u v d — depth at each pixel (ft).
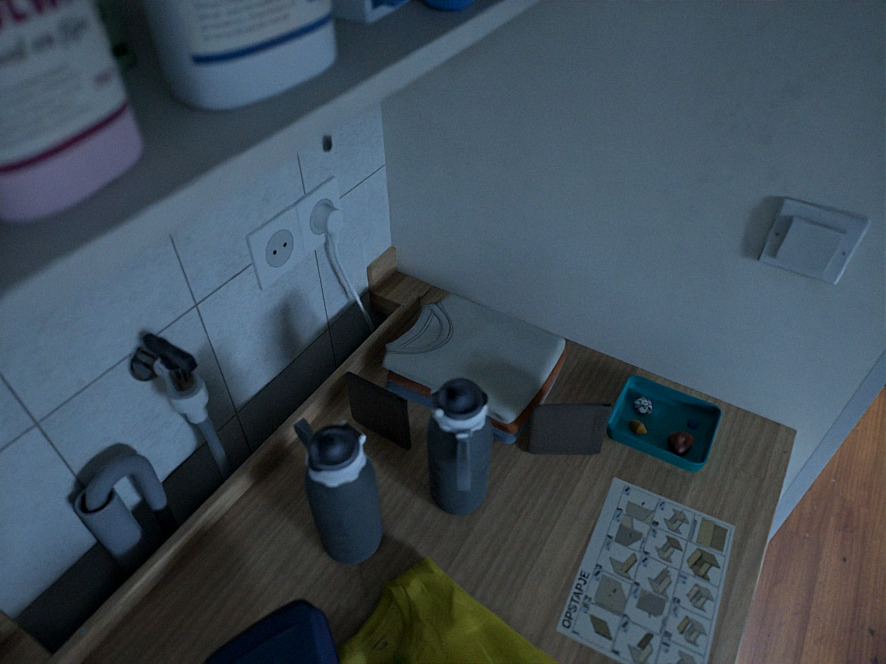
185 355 2.088
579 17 2.214
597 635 2.161
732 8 1.956
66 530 2.242
